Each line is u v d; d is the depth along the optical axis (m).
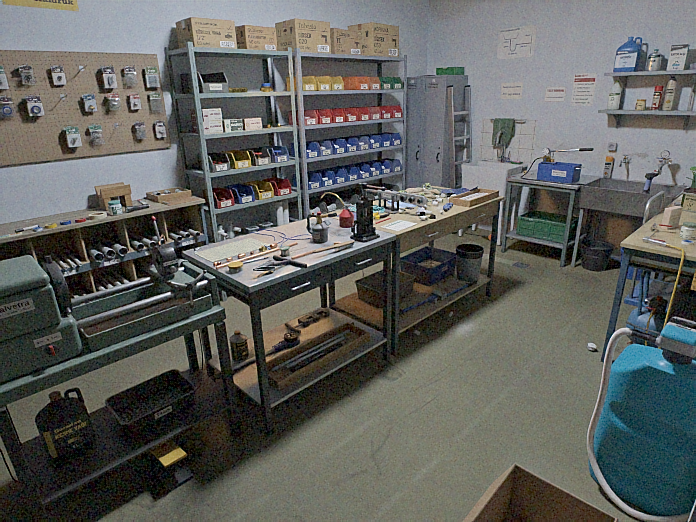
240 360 2.556
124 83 3.119
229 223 3.771
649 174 3.553
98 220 2.848
